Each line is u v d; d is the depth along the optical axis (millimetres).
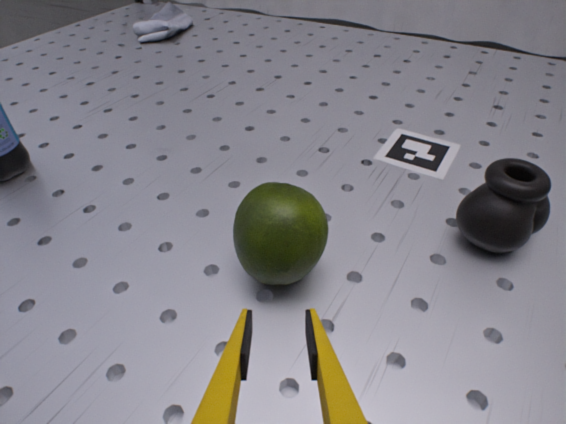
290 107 522
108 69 653
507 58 628
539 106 503
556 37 613
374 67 614
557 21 599
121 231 354
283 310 285
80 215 373
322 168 415
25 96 586
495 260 312
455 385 238
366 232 341
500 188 288
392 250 324
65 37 801
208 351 262
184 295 298
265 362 255
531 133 454
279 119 498
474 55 641
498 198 293
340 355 257
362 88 558
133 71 640
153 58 682
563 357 248
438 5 691
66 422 230
